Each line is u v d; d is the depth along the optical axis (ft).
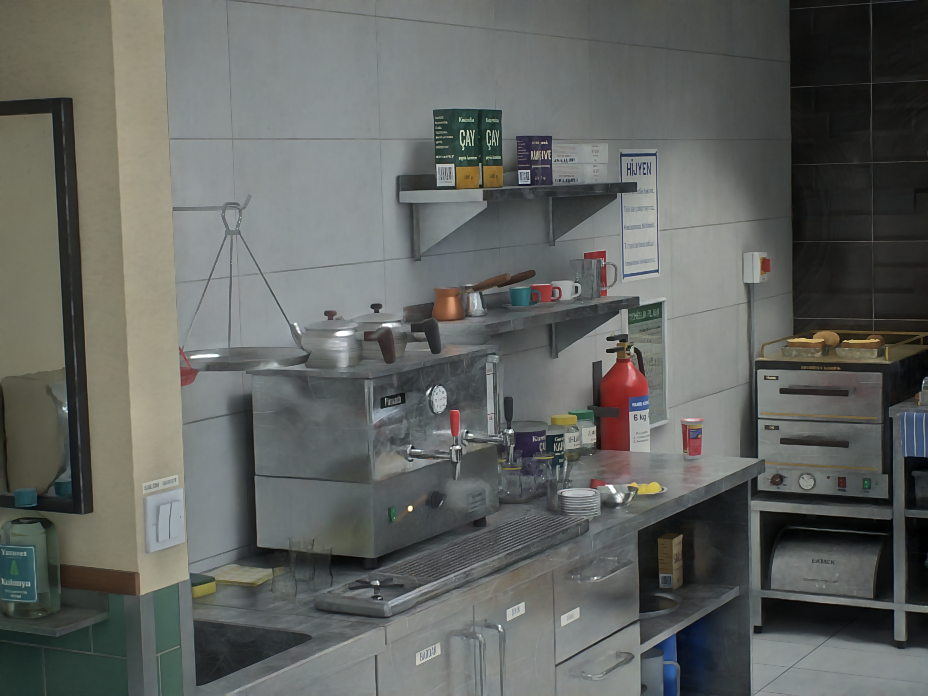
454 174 14.582
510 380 16.562
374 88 14.431
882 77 22.359
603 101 18.150
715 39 20.716
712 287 20.816
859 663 20.113
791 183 23.174
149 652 8.838
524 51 16.647
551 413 17.305
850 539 21.276
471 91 15.803
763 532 21.458
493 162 15.064
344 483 12.424
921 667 19.882
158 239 8.834
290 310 13.493
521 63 16.602
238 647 11.104
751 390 22.002
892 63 22.286
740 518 16.759
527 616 12.723
